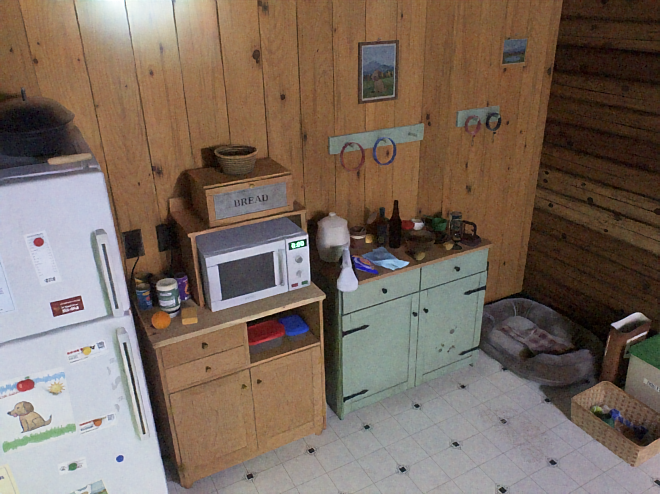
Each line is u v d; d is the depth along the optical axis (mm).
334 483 2616
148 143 2378
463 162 3312
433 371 3199
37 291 1624
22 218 1532
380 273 2723
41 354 1698
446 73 3012
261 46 2463
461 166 3316
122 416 1917
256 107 2555
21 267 1578
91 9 2094
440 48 2933
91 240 1646
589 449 2780
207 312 2406
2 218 1508
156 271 2609
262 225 2572
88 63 2155
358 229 3019
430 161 3184
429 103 3030
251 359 2528
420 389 3226
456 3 2880
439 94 3041
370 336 2850
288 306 2458
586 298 3569
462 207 3446
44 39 2055
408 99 2952
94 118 2237
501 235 3723
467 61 3052
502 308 3765
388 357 2975
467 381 3284
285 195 2443
